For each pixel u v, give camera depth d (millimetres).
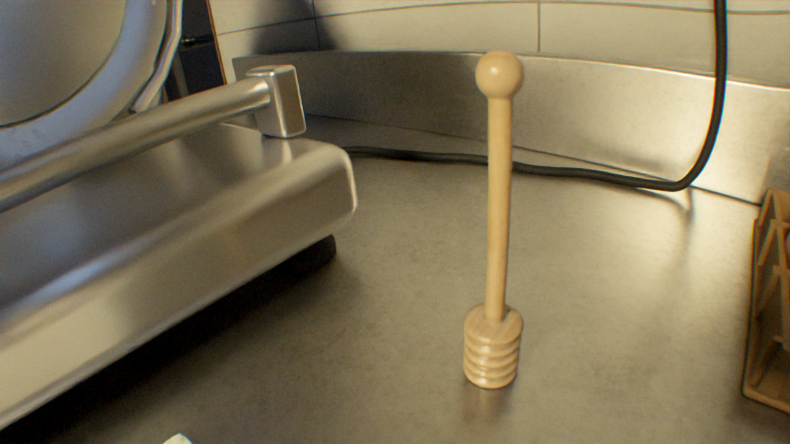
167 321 152
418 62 372
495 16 338
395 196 285
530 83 307
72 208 173
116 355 138
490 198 112
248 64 575
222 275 164
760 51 209
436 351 160
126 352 142
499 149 103
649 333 150
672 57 253
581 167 297
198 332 182
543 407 130
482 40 359
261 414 140
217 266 161
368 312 184
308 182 186
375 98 432
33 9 204
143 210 158
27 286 116
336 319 182
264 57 539
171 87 1522
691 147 240
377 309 185
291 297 199
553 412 128
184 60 1534
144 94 249
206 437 132
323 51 466
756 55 211
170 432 134
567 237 218
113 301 132
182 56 1522
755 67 215
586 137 295
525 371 145
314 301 195
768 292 132
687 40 240
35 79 205
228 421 138
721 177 232
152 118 168
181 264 149
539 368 145
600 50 290
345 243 238
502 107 98
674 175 257
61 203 182
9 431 131
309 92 505
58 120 214
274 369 159
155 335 151
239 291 208
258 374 158
